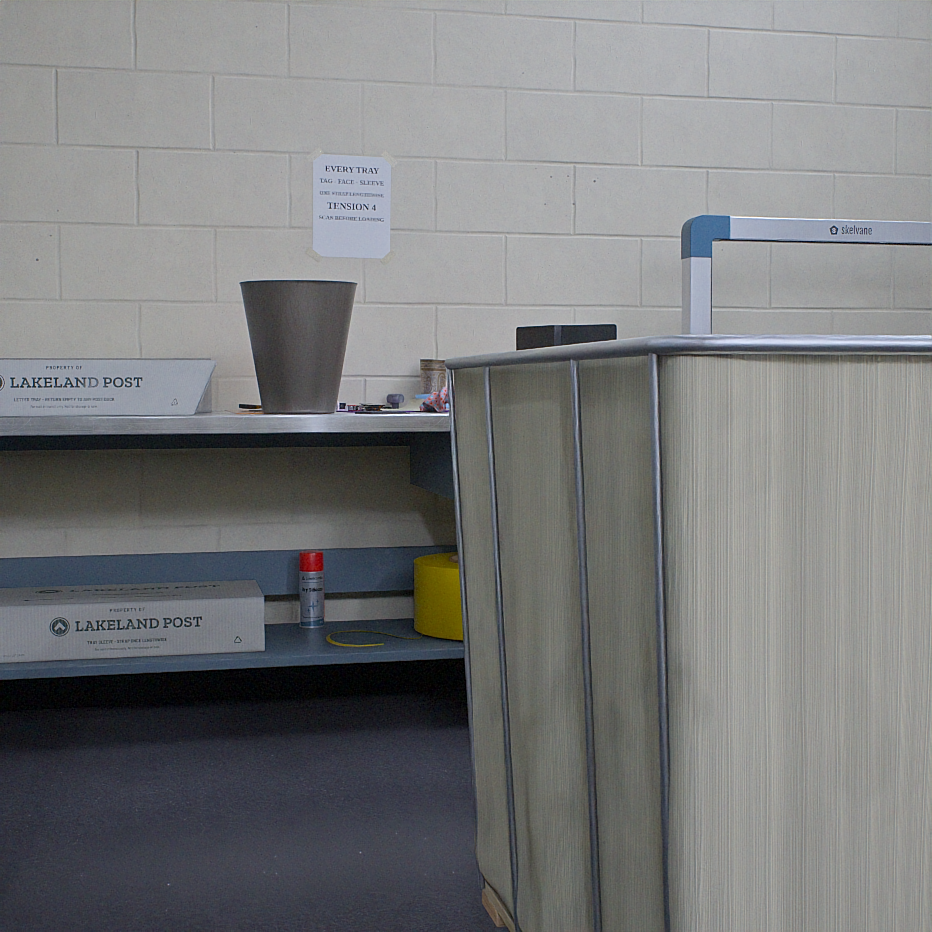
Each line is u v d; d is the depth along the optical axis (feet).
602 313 12.981
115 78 11.879
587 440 4.419
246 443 12.010
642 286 13.054
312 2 12.215
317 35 12.241
